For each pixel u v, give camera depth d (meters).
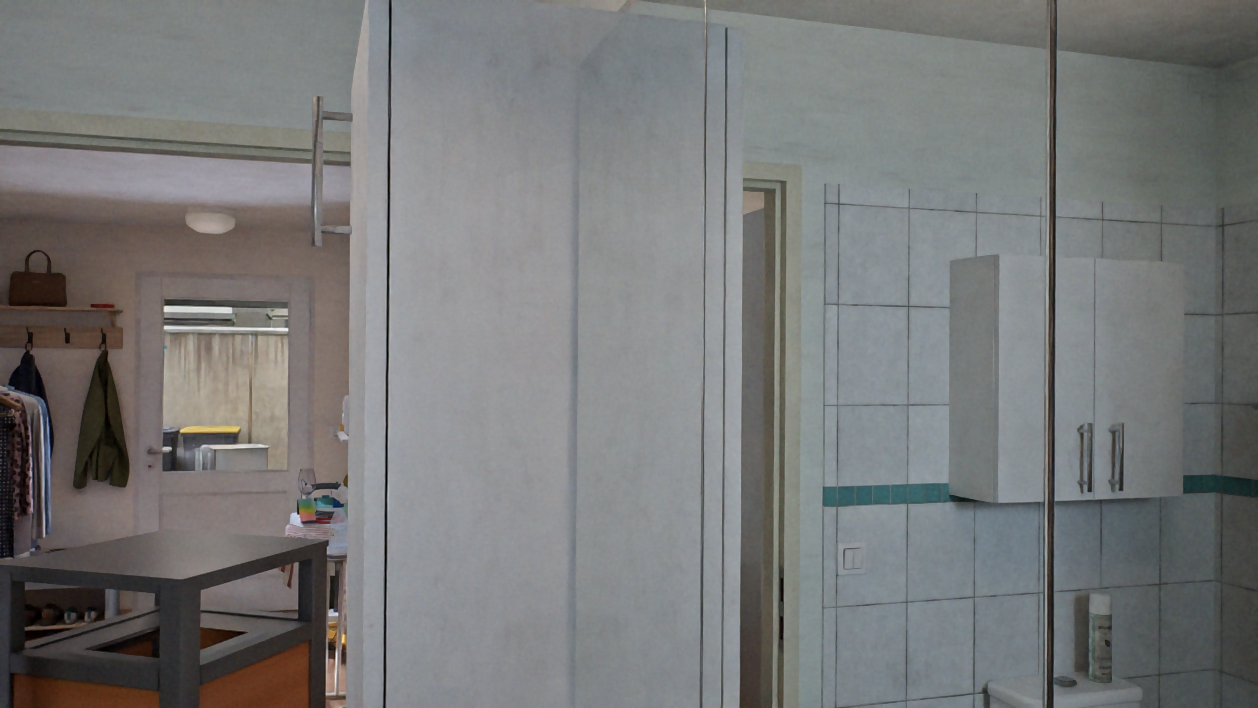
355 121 1.108
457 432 0.913
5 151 4.242
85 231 6.373
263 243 6.682
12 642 2.712
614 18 0.958
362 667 0.891
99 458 6.268
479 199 0.920
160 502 6.485
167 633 2.553
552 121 0.940
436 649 0.907
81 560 2.771
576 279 0.946
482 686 0.919
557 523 0.940
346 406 4.797
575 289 0.946
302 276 6.749
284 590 6.699
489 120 0.923
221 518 6.599
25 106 2.057
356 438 1.027
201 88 2.154
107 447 6.304
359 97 1.026
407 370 0.900
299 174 4.712
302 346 6.737
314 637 3.061
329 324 6.803
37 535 4.863
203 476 6.556
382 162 0.896
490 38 0.923
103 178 4.849
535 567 0.934
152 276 6.482
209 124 2.155
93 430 6.247
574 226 0.946
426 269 0.906
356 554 1.007
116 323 6.423
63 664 2.649
